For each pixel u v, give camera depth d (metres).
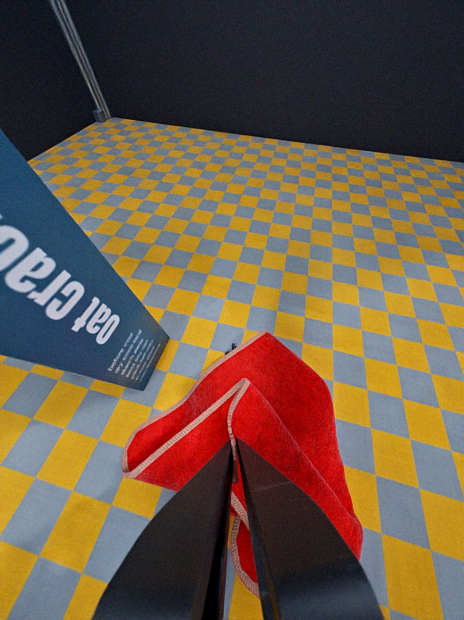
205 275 0.222
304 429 0.133
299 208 0.292
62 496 0.126
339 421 0.151
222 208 0.288
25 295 0.063
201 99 0.393
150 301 0.202
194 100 0.397
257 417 0.118
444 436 0.147
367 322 0.195
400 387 0.164
